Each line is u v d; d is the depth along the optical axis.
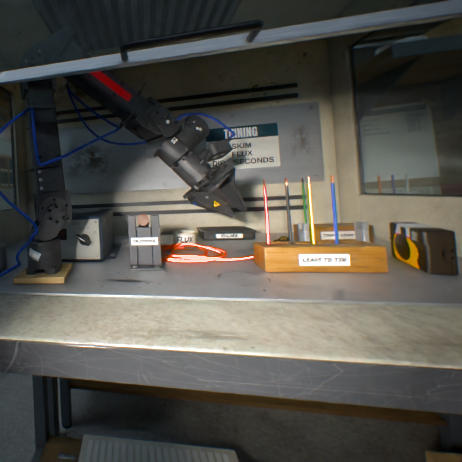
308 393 0.236
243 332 0.285
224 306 0.348
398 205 0.600
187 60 0.874
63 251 0.594
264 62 0.827
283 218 0.809
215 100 0.854
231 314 0.325
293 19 0.756
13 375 1.605
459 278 0.386
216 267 0.500
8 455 1.111
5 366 0.296
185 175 0.559
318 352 0.245
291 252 0.450
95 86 0.521
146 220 0.514
